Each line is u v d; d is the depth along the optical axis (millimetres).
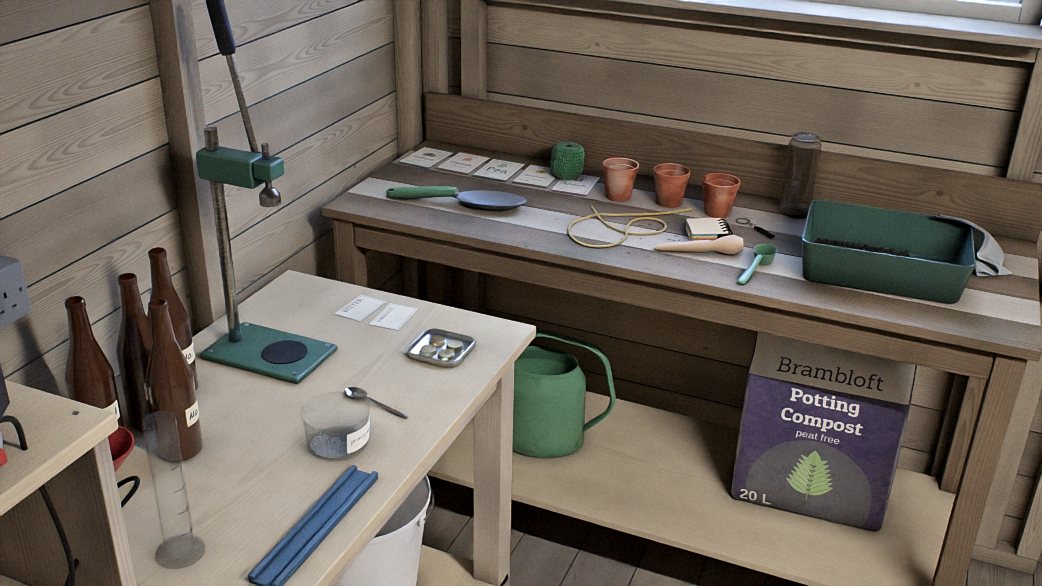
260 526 1459
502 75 2522
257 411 1708
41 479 1088
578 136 2433
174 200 1874
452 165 2438
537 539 2546
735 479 2325
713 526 2272
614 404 2446
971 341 1777
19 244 1569
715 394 2663
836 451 2205
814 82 2239
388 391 1769
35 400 1193
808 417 2193
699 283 1935
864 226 2071
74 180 1645
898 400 2109
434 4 2461
